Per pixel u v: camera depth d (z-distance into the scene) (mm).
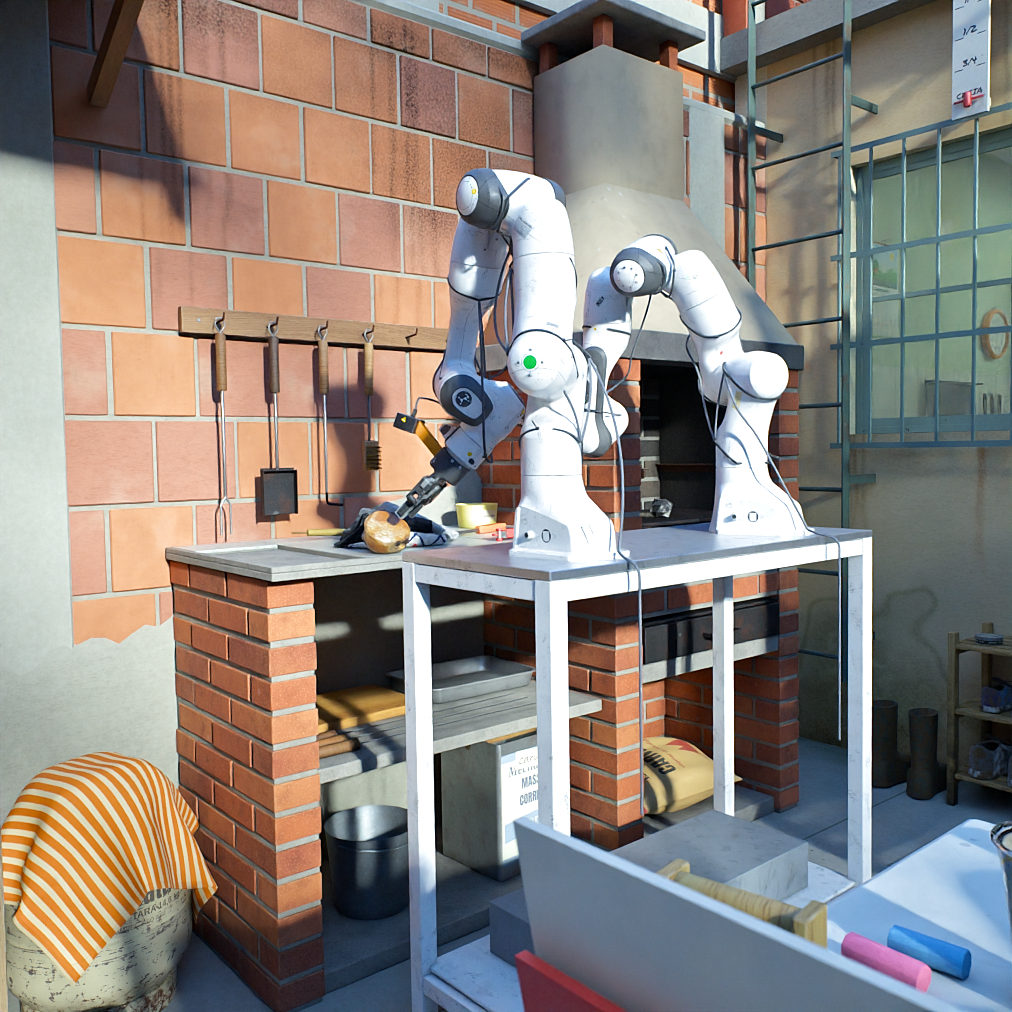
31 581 2053
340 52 2492
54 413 2072
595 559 1601
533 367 1599
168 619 2249
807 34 3388
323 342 2412
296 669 1884
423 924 1780
